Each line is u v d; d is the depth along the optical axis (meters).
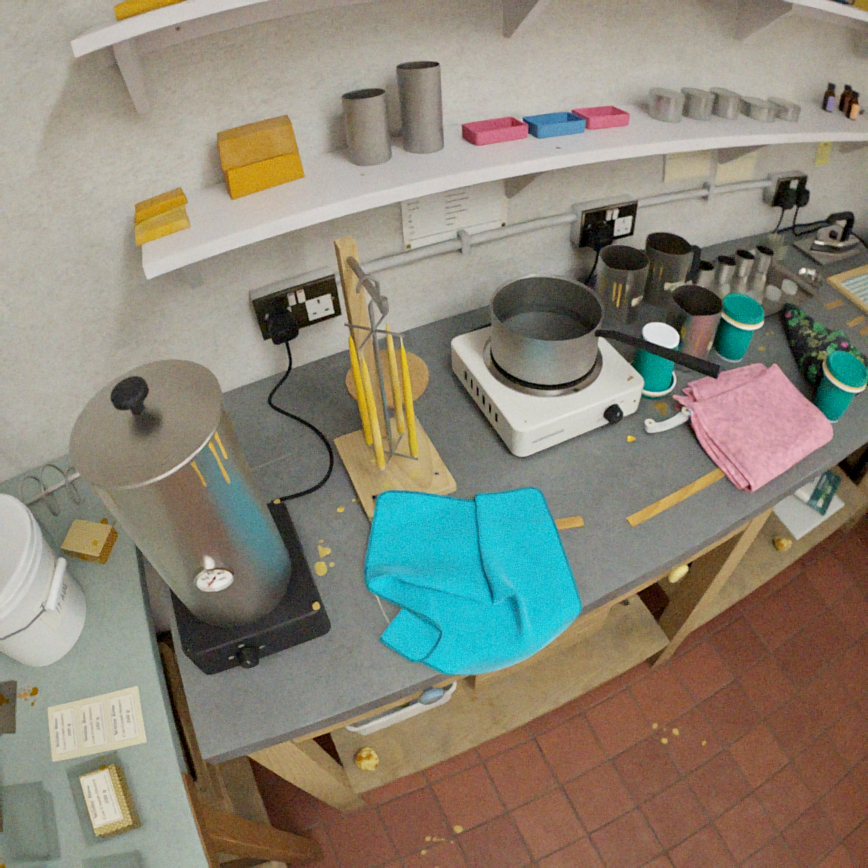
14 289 0.768
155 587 1.399
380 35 0.749
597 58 0.897
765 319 1.150
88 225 0.765
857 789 1.179
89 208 0.748
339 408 1.040
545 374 0.908
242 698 0.701
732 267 1.197
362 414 0.846
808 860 1.081
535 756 1.416
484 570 0.808
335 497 0.912
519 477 0.915
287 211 0.717
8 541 0.648
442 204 1.007
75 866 0.529
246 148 0.721
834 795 1.188
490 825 1.298
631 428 0.966
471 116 0.905
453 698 1.357
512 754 1.426
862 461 1.740
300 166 0.775
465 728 1.303
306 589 0.725
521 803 1.332
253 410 1.052
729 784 1.282
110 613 0.787
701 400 0.960
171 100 0.696
